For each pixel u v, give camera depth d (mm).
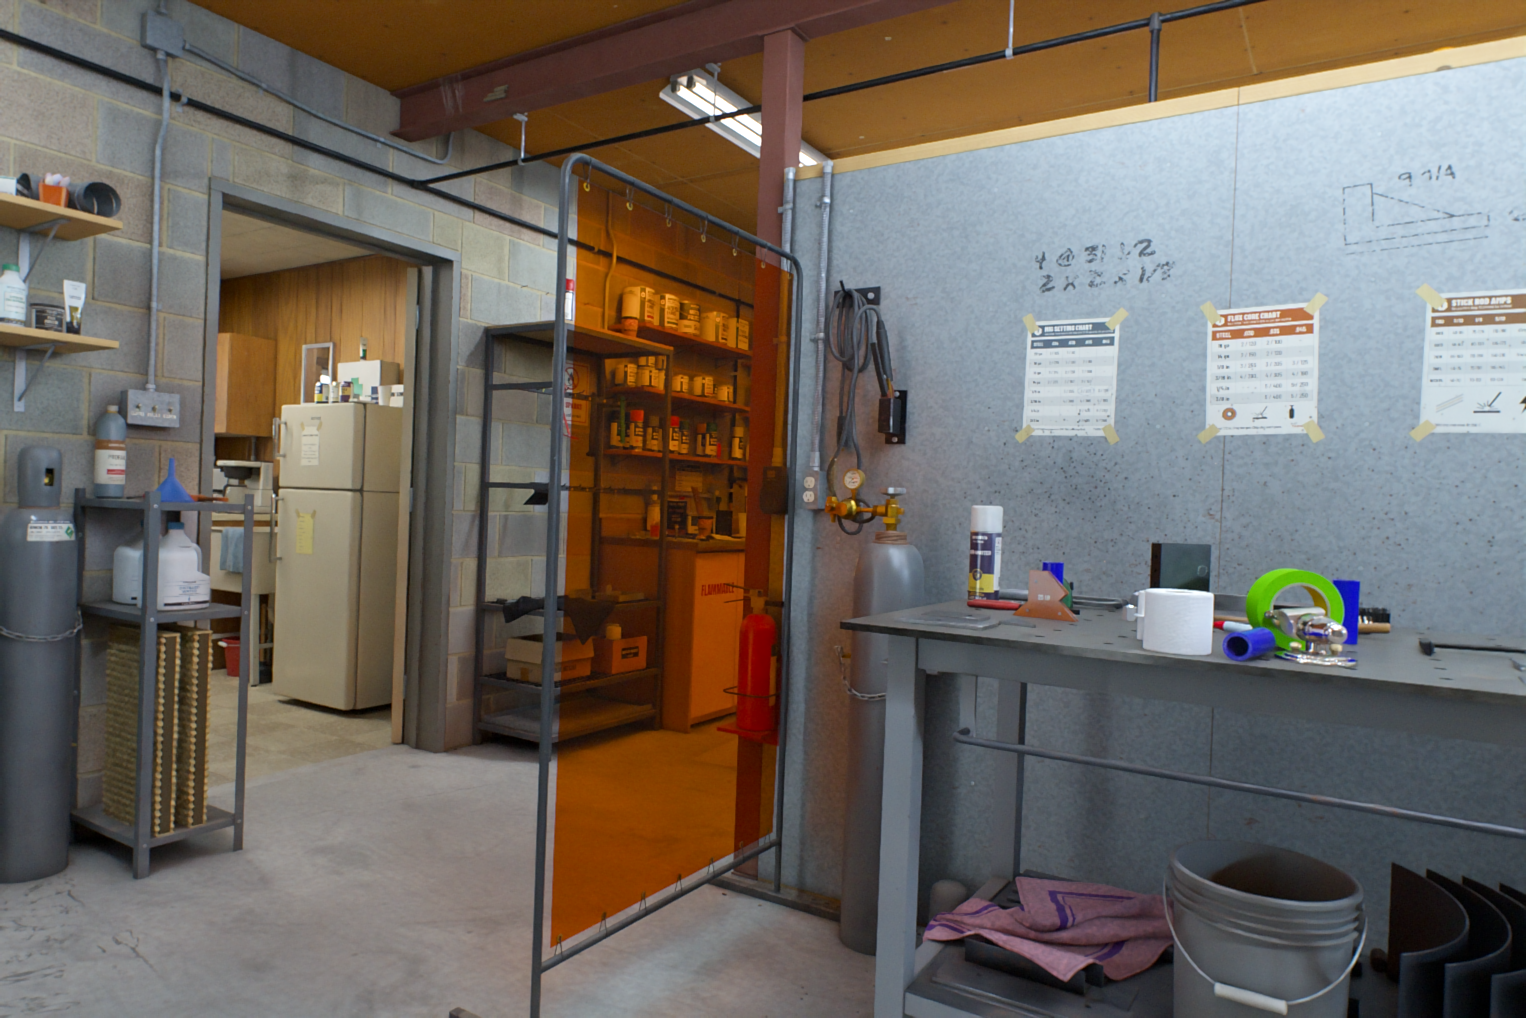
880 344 2487
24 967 2118
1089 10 2899
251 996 2033
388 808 3269
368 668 4615
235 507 2799
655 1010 2038
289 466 4772
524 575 4372
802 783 2684
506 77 3414
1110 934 1728
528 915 2476
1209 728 2135
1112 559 2249
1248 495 2100
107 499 2748
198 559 2831
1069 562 2302
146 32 2916
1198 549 1493
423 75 3526
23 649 2547
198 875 2650
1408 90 1954
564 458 4564
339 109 3507
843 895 2388
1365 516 1984
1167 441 2189
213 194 3132
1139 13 2906
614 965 2228
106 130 2866
